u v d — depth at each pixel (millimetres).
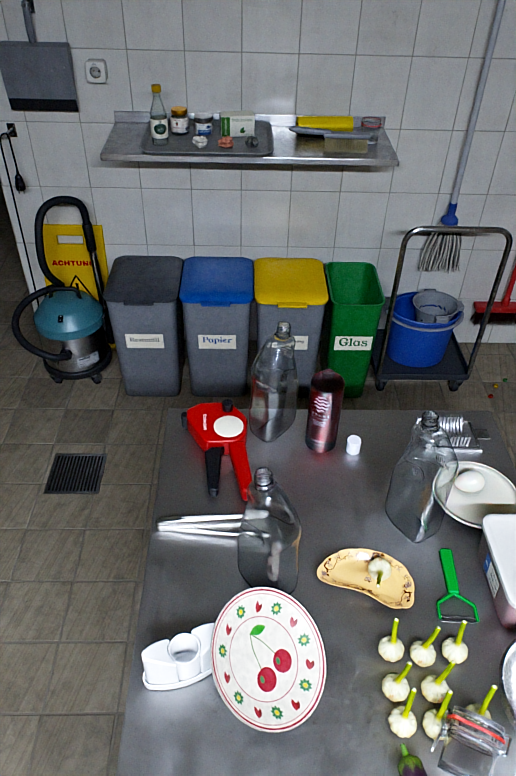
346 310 2398
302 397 2711
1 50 2103
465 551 1073
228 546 1068
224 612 868
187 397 2702
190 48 2182
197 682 893
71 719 1696
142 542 2135
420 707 874
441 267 2660
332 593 1005
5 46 2094
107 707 1722
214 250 2702
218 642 847
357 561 1045
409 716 840
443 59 2219
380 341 2864
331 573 1024
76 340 2526
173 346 2513
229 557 1052
